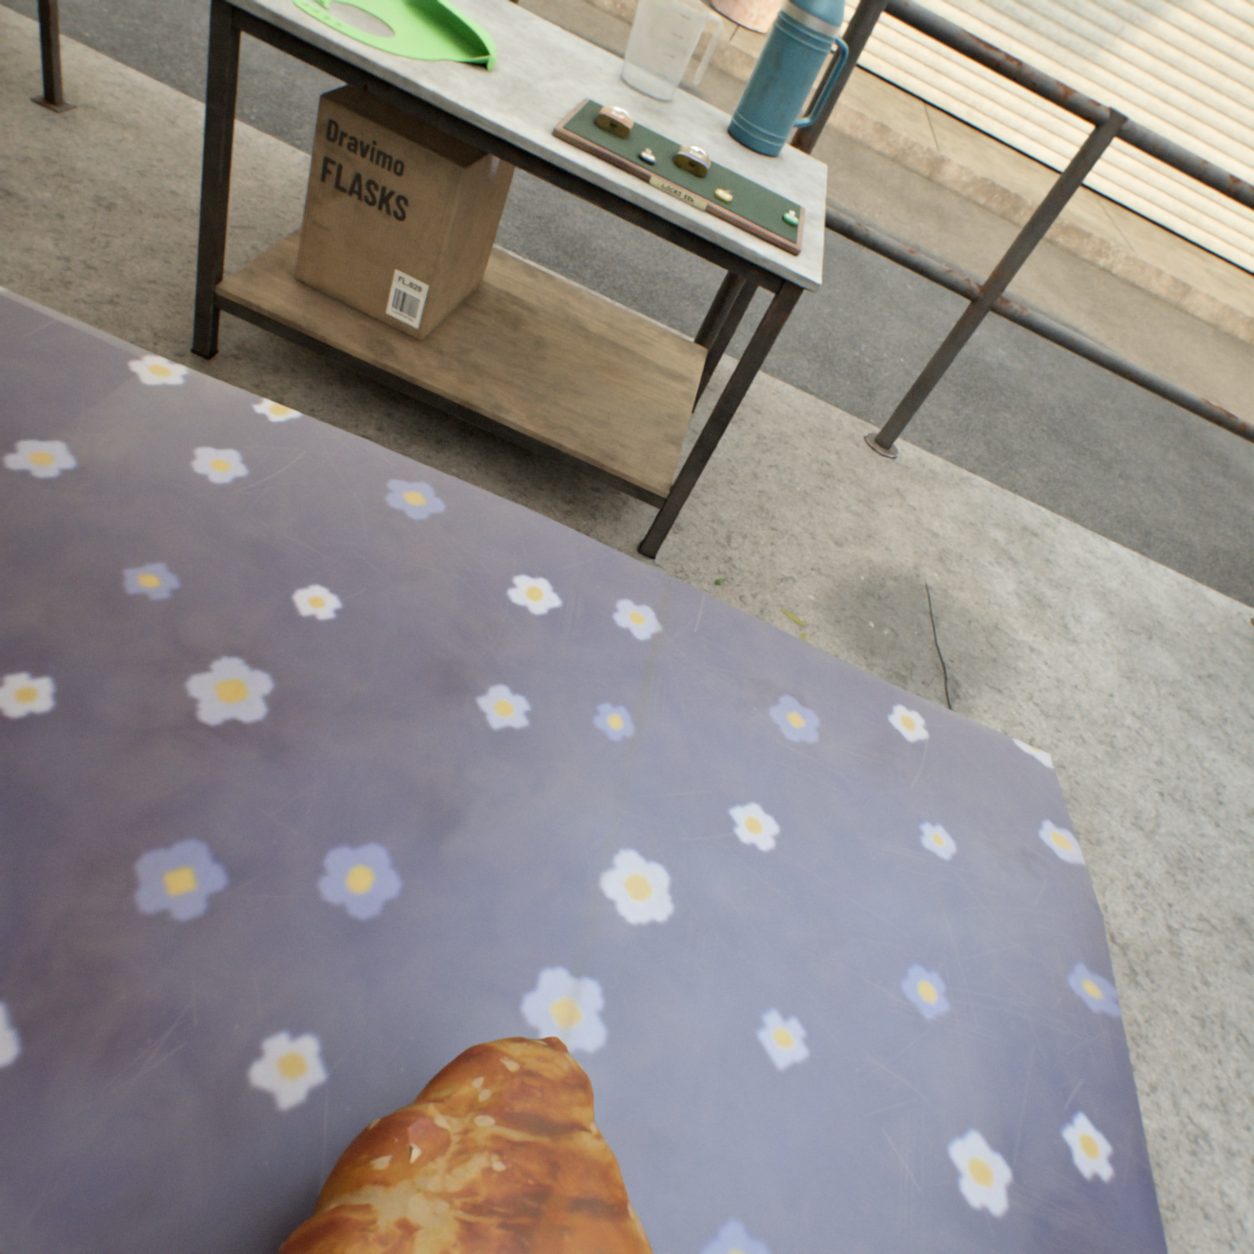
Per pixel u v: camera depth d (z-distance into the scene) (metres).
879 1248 0.195
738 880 0.248
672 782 0.262
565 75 1.424
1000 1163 0.220
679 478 1.483
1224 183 1.754
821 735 0.300
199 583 0.246
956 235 4.061
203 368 1.490
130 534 0.248
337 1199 0.134
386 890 0.208
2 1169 0.150
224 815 0.205
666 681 0.290
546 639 0.282
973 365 2.958
